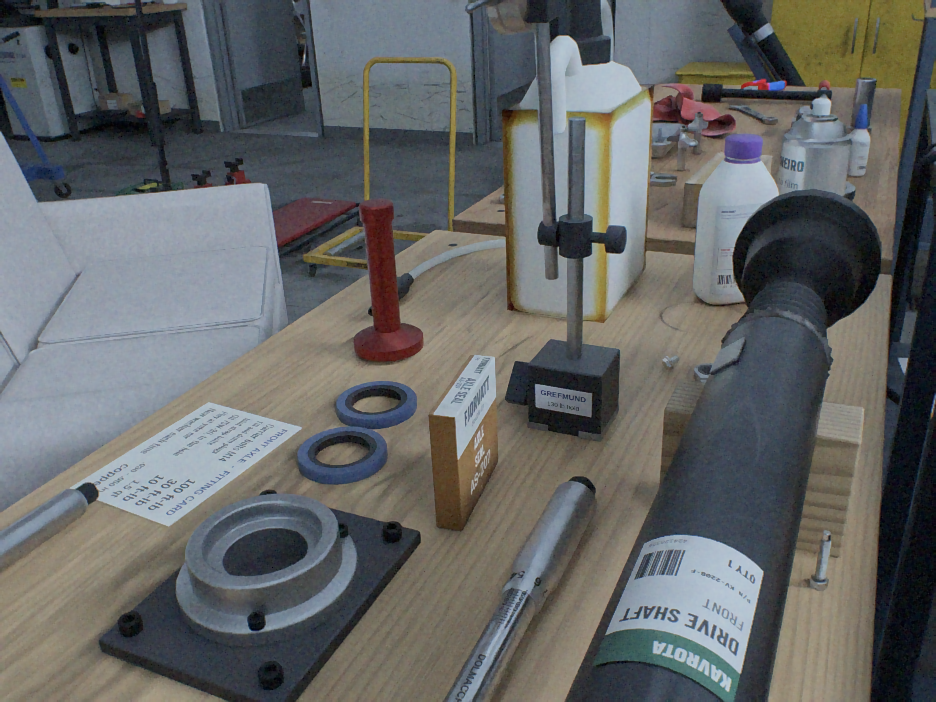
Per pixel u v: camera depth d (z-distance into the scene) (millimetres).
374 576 498
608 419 652
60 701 437
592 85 765
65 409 1241
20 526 541
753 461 379
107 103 6358
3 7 6385
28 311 1951
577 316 626
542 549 487
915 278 3151
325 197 4560
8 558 529
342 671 447
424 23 5355
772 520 353
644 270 959
